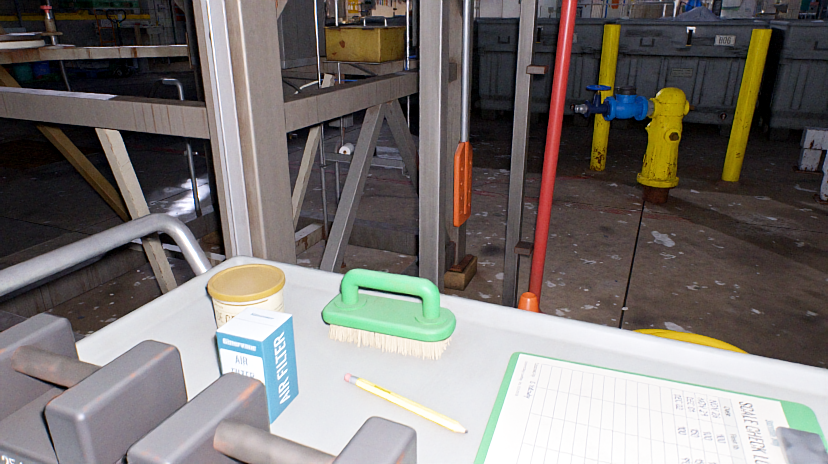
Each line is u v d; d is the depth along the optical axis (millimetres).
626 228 3373
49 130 2587
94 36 12053
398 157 2493
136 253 2575
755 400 617
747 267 2861
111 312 2434
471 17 2317
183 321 785
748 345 2195
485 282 2703
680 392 630
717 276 2764
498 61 6375
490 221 3484
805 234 3283
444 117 1260
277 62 1222
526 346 726
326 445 561
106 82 10198
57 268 718
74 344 586
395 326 691
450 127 2419
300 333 755
